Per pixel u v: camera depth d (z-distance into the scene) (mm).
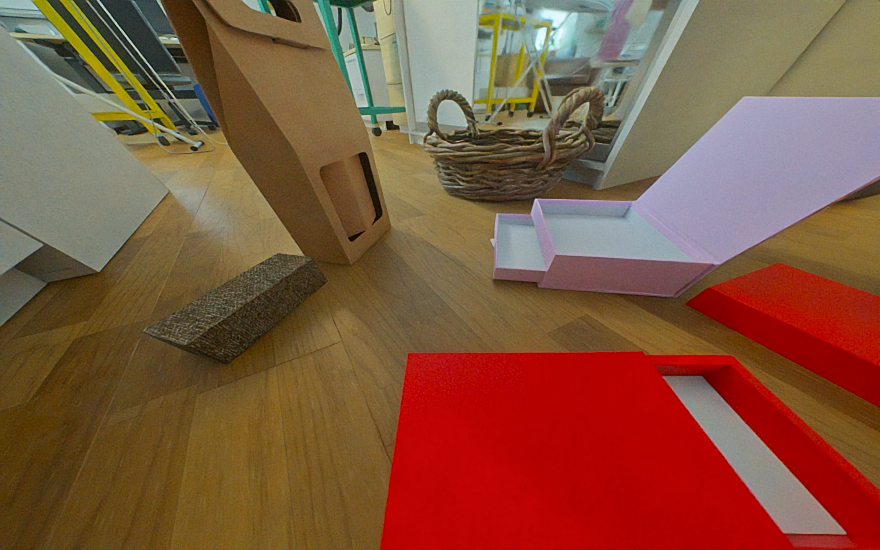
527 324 281
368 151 372
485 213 548
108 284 363
